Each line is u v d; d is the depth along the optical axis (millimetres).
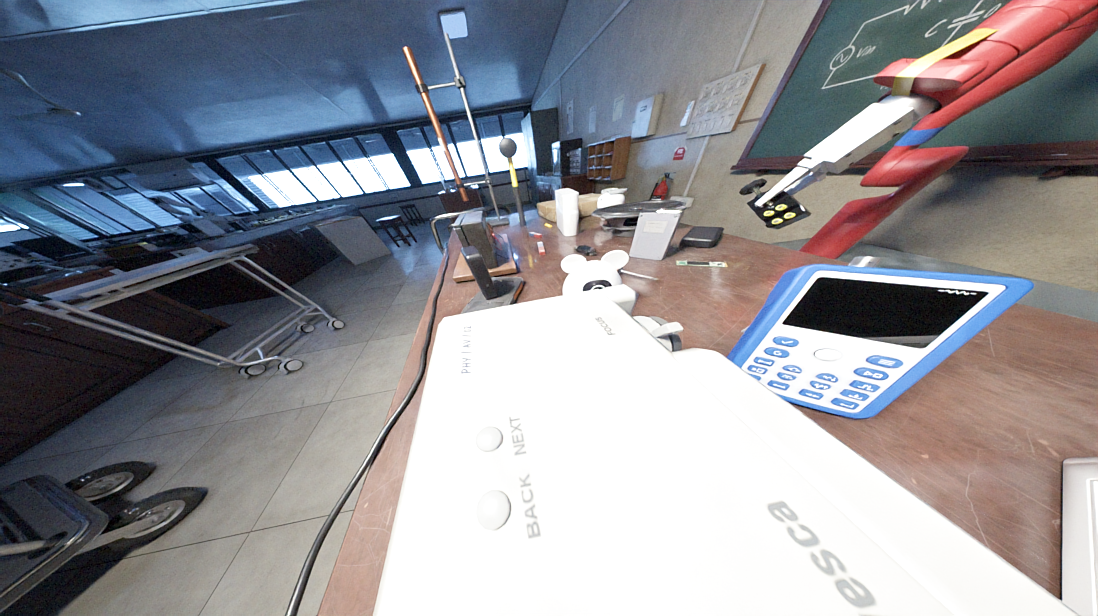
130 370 1570
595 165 2694
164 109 3045
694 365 136
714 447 99
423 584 77
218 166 4551
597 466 99
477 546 83
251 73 2704
